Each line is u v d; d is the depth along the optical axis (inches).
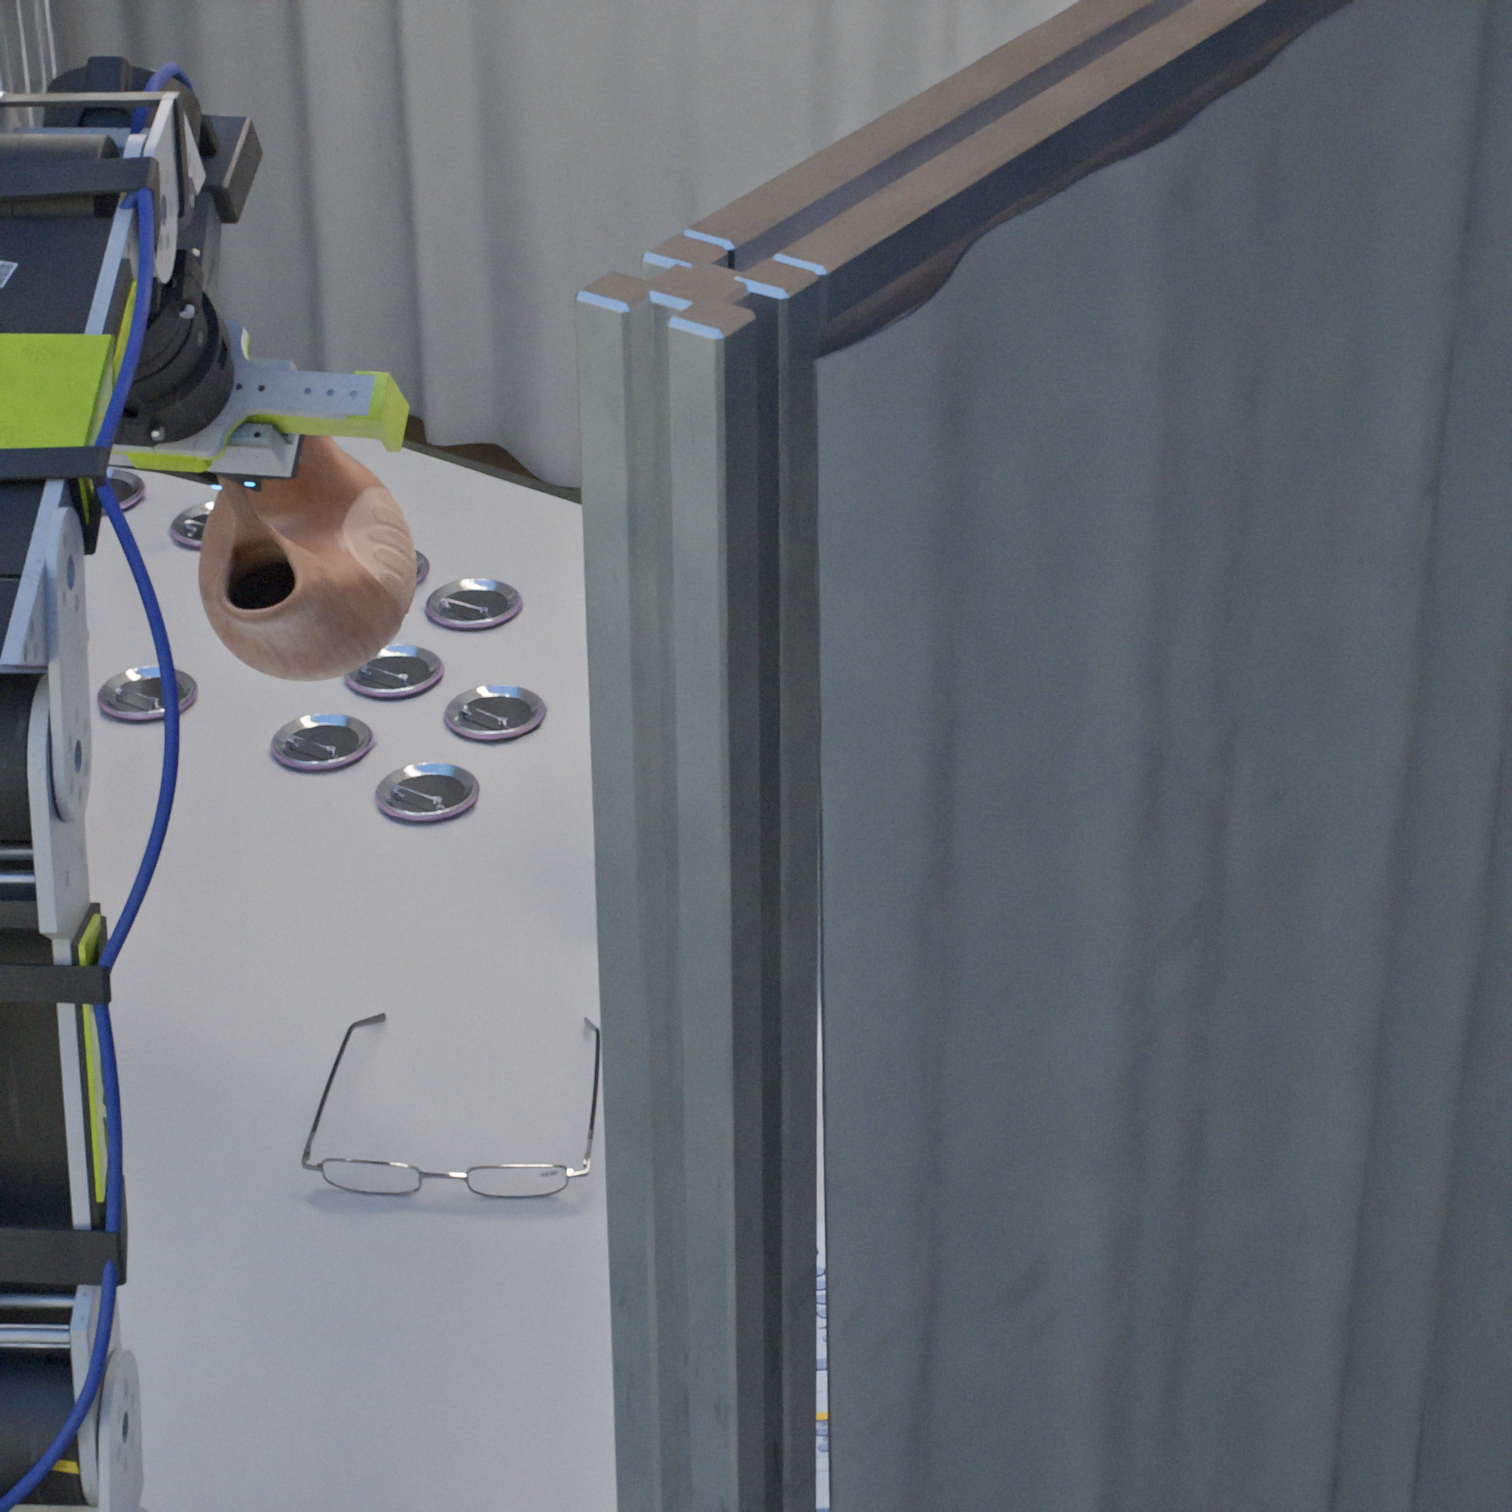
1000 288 33.75
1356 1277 51.91
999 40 79.65
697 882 34.59
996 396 34.30
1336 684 43.31
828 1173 35.35
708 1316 37.26
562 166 88.00
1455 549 46.11
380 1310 65.66
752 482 32.65
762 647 34.17
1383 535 42.74
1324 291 39.76
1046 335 34.60
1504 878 51.97
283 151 93.56
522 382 92.01
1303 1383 49.08
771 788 34.90
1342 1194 47.78
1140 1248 43.03
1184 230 36.04
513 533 90.37
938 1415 40.25
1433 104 40.21
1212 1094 44.14
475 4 88.02
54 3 94.06
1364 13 38.54
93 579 88.54
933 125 35.49
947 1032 37.51
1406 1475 54.38
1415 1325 52.84
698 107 84.88
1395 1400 53.43
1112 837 38.66
